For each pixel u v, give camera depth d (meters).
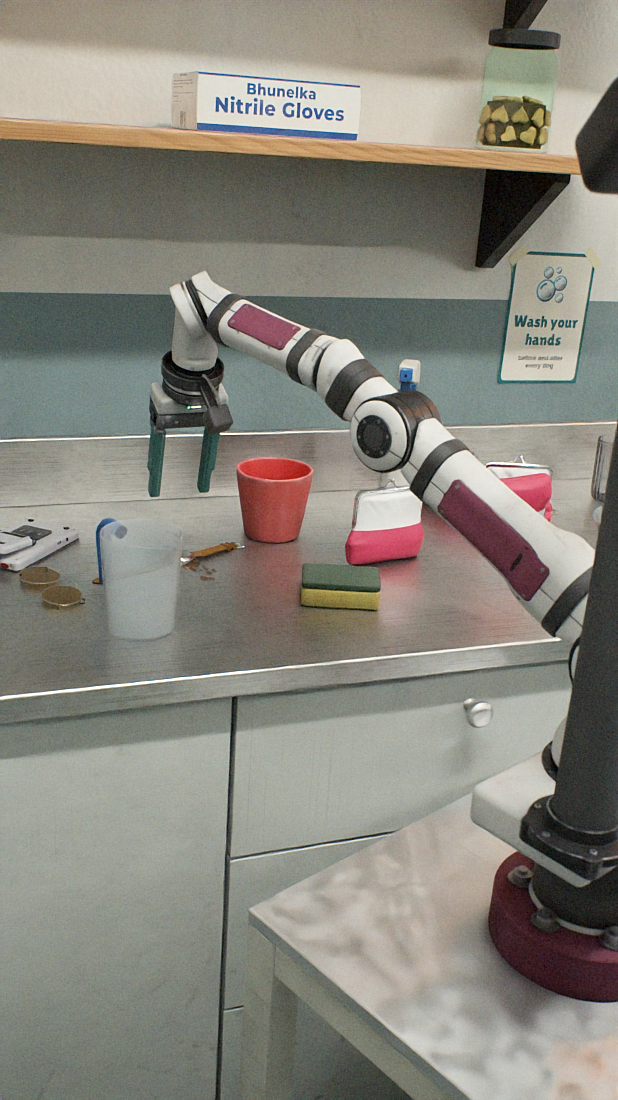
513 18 1.533
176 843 1.212
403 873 1.099
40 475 1.555
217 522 1.554
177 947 1.266
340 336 1.654
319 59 1.495
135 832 1.188
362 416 1.006
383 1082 1.472
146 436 1.588
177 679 1.111
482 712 1.250
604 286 1.778
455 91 1.575
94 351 1.537
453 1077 0.863
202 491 1.324
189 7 1.416
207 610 1.271
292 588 1.348
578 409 1.848
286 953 1.001
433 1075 0.876
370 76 1.527
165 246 1.517
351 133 1.371
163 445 1.255
